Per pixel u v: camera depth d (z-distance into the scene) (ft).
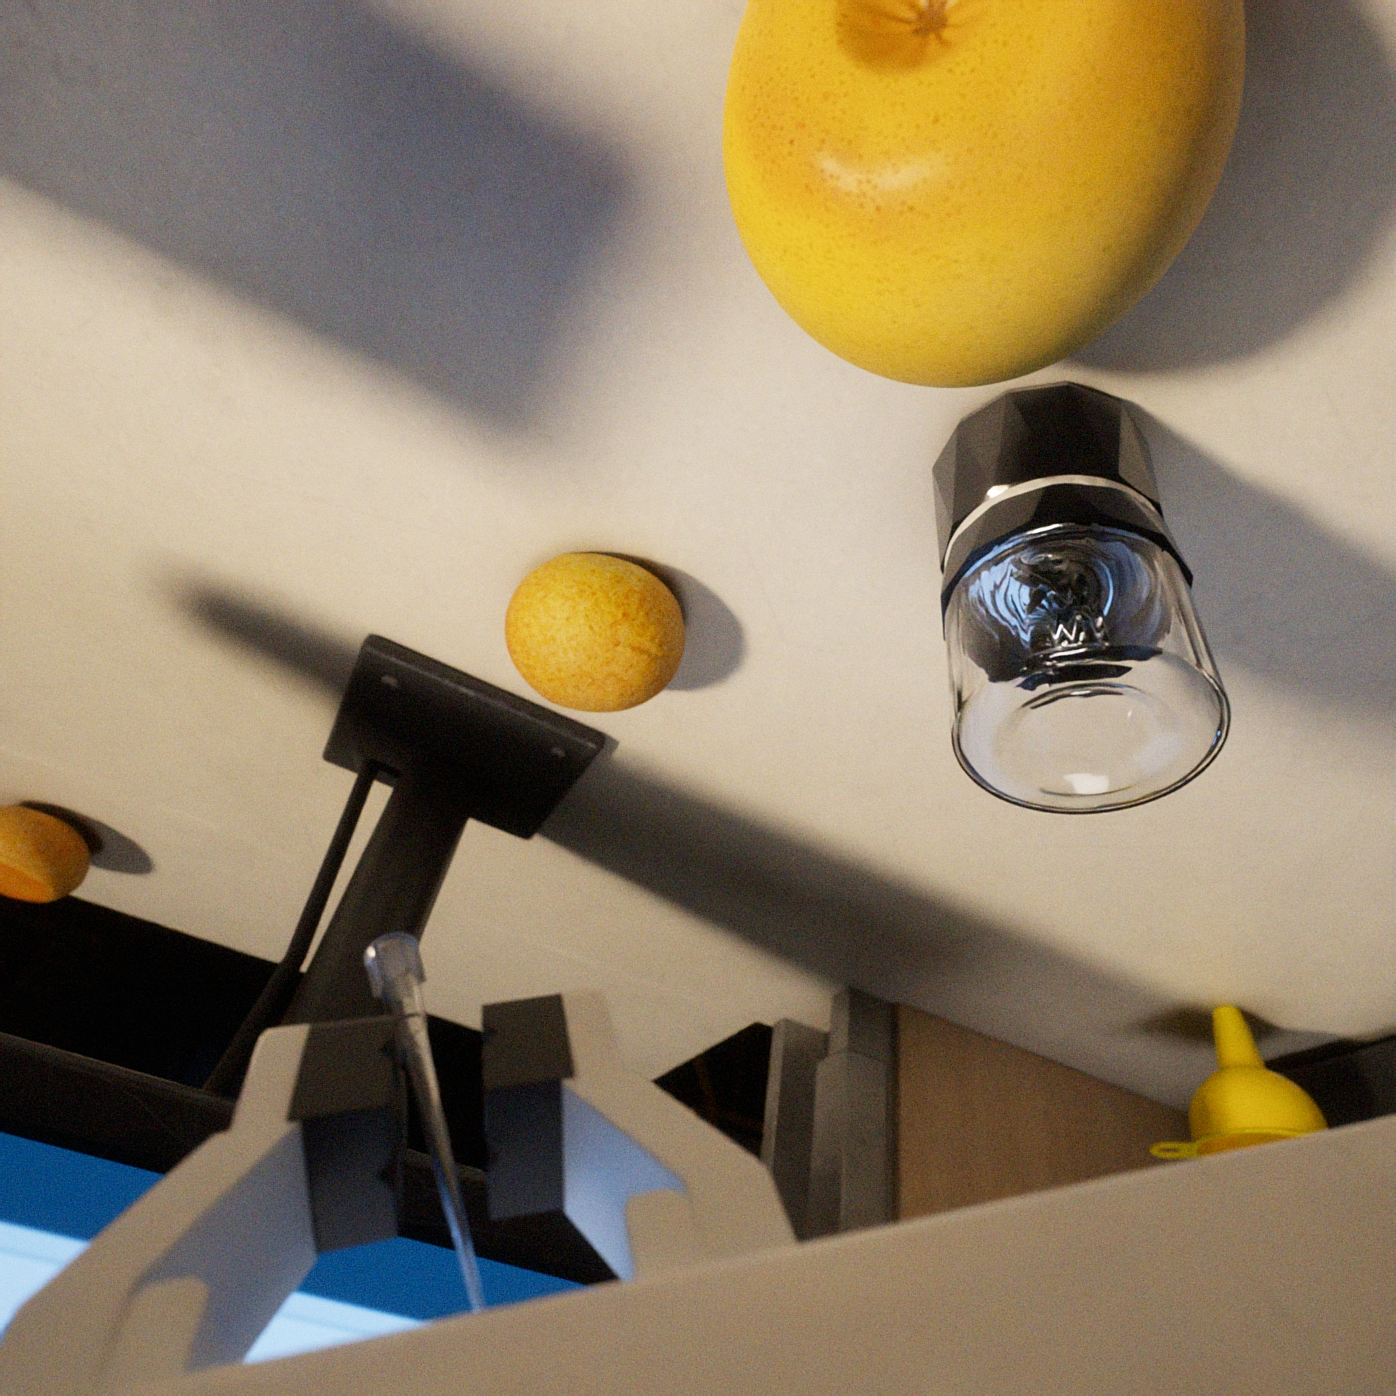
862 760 1.160
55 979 5.618
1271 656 0.940
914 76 0.410
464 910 1.631
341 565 1.040
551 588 0.915
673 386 0.815
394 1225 0.314
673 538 0.941
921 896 1.376
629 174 0.691
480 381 0.840
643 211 0.709
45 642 1.229
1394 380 0.719
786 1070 1.702
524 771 1.241
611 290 0.759
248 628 1.146
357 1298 0.689
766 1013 1.768
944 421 0.801
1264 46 0.579
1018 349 0.487
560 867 1.470
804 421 0.821
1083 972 1.474
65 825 1.562
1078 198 0.411
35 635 1.221
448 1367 0.191
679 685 1.106
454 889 1.578
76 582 1.129
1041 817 1.193
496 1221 0.765
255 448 0.935
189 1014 11.501
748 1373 0.191
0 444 0.982
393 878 1.112
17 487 1.025
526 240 0.739
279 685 1.223
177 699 1.281
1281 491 0.803
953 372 0.511
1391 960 1.319
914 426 0.809
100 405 0.924
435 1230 0.740
